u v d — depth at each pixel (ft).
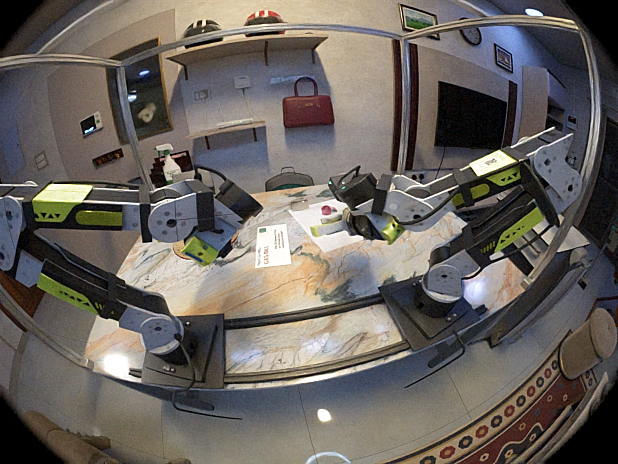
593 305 1.915
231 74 3.271
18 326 1.927
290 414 2.430
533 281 1.239
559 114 3.581
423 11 2.532
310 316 1.420
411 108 4.146
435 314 1.170
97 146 3.260
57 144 2.762
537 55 2.742
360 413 2.347
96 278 0.674
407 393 2.517
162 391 1.567
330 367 1.057
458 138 4.517
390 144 4.719
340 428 2.137
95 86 2.438
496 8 1.875
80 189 0.532
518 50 2.856
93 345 1.047
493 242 0.793
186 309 1.525
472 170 0.798
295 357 1.187
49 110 2.168
